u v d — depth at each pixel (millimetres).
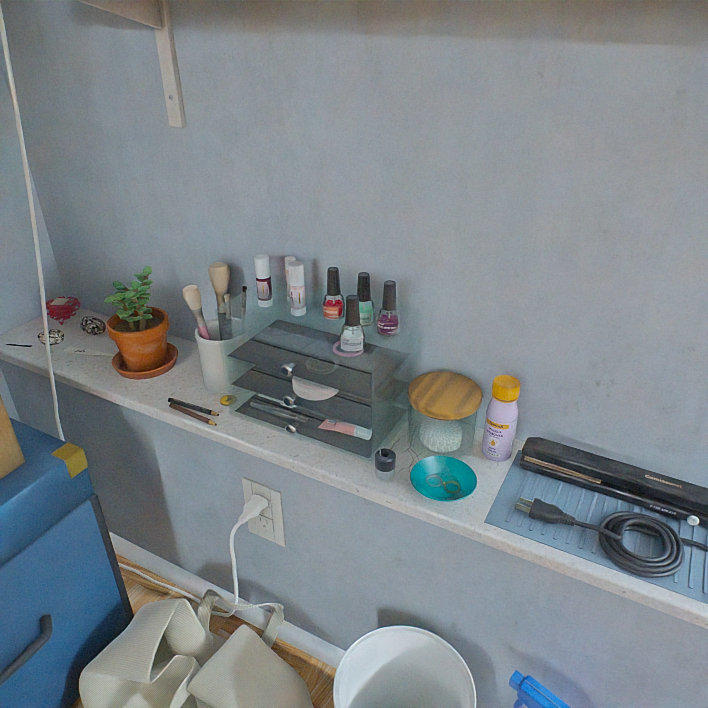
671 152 605
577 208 673
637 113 603
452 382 817
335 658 1011
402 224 786
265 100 799
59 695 931
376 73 711
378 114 733
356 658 828
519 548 691
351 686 838
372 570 877
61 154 1039
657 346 700
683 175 609
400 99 712
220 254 967
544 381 792
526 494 757
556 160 660
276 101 792
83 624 940
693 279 649
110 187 1018
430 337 846
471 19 636
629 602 677
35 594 841
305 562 951
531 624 769
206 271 1000
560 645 761
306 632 1046
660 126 599
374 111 734
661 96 587
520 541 694
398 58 691
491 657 838
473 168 708
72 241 1135
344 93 742
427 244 782
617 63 592
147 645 883
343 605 955
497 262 747
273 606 1052
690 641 661
